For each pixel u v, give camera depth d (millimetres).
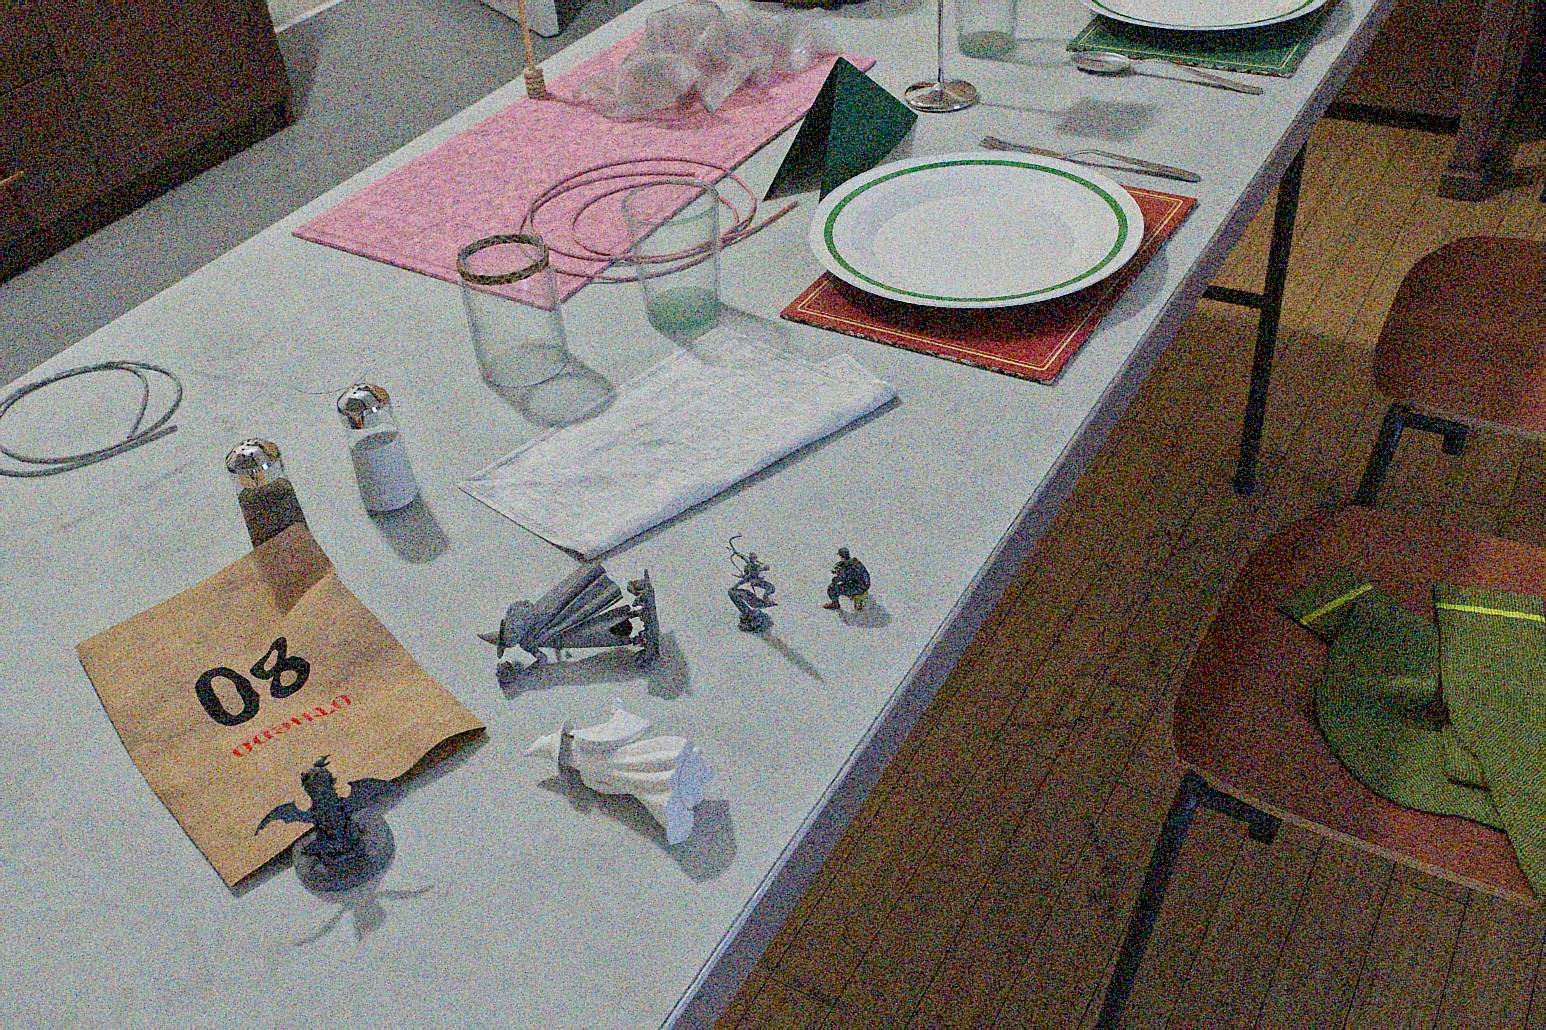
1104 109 1378
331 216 1313
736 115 1419
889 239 1188
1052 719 1786
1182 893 1576
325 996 682
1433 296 1632
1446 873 1040
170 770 799
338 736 805
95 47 2918
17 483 1029
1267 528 2033
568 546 919
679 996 668
